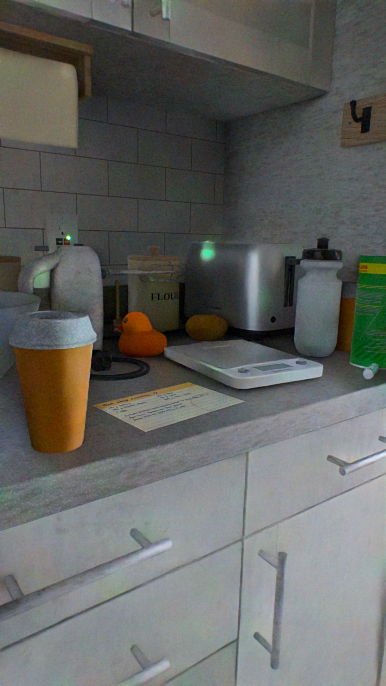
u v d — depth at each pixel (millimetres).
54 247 1002
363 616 858
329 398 610
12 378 667
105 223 1065
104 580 494
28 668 460
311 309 806
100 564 487
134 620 528
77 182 1011
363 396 651
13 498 382
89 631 495
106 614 504
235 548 606
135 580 519
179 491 532
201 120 1162
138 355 800
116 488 439
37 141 725
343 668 849
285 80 889
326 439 678
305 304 812
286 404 583
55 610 466
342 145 924
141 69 843
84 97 769
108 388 631
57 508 407
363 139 887
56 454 435
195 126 1155
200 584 580
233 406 572
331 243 991
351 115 855
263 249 908
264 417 541
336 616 801
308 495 678
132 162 1076
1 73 674
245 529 611
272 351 767
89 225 1044
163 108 1089
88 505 466
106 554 489
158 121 1096
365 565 828
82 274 754
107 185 1052
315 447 667
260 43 830
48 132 731
